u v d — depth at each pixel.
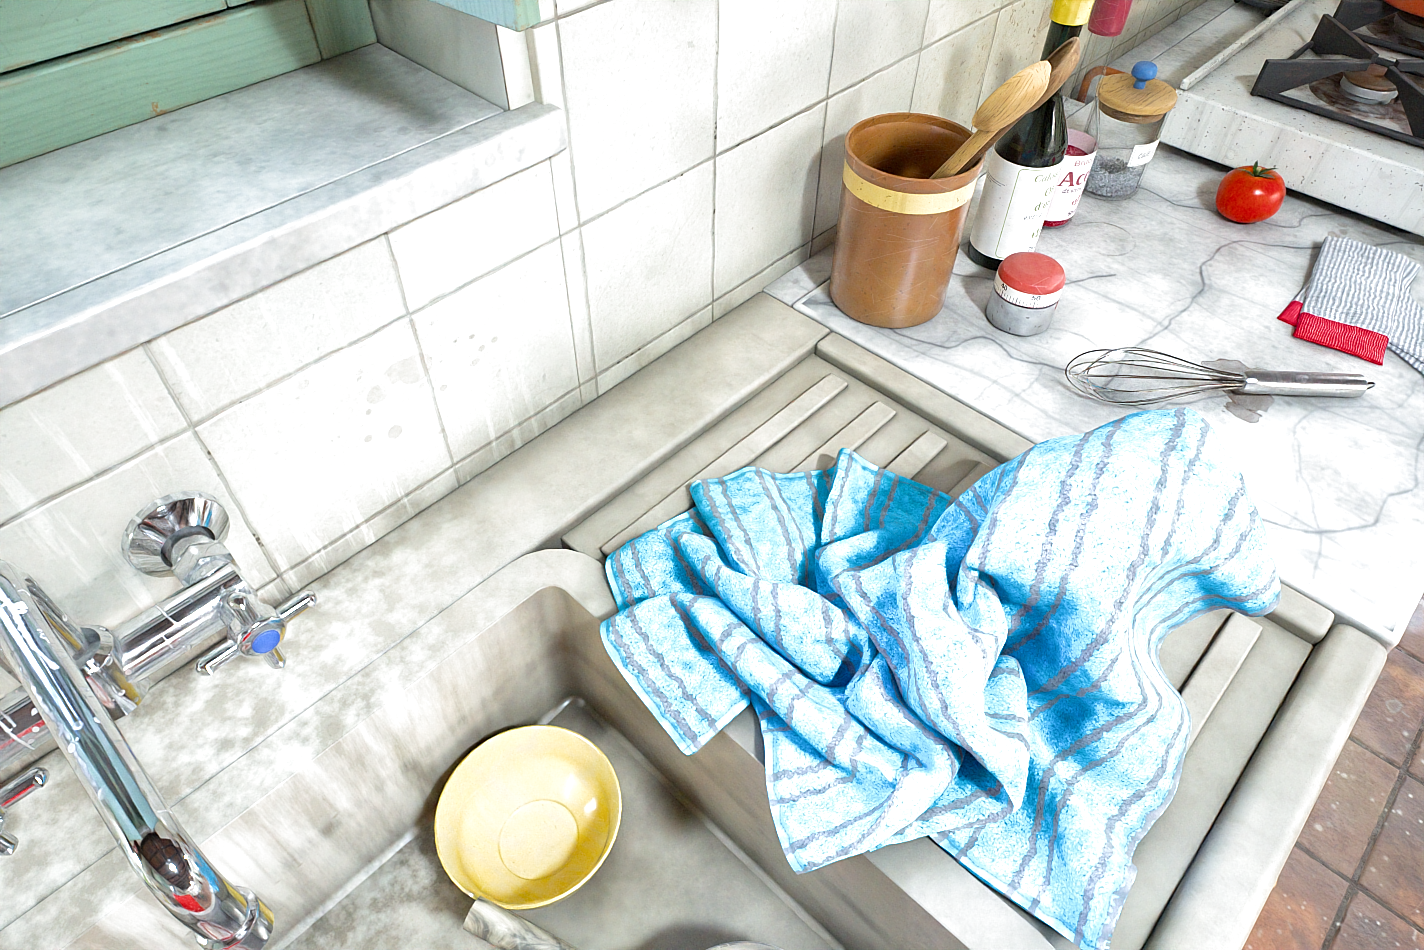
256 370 0.538
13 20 0.498
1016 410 0.791
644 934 0.657
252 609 0.492
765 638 0.590
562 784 0.716
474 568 0.669
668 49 0.646
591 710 0.776
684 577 0.653
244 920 0.339
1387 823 1.432
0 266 0.464
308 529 0.634
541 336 0.707
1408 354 0.841
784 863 0.642
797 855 0.519
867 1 0.789
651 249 0.750
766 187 0.824
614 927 0.660
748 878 0.684
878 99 0.885
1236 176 0.976
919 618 0.518
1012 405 0.795
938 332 0.864
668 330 0.829
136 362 0.483
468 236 0.602
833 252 0.874
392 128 0.568
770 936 0.657
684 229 0.768
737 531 0.653
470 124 0.574
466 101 0.594
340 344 0.572
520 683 0.711
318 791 0.589
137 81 0.556
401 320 0.598
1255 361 0.839
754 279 0.891
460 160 0.551
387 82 0.612
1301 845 1.409
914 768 0.530
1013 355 0.841
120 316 0.451
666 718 0.593
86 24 0.524
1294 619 0.648
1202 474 0.514
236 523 0.586
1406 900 1.353
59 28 0.515
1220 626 0.655
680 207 0.749
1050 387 0.812
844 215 0.817
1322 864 1.391
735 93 0.725
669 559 0.652
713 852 0.697
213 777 0.559
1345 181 0.979
